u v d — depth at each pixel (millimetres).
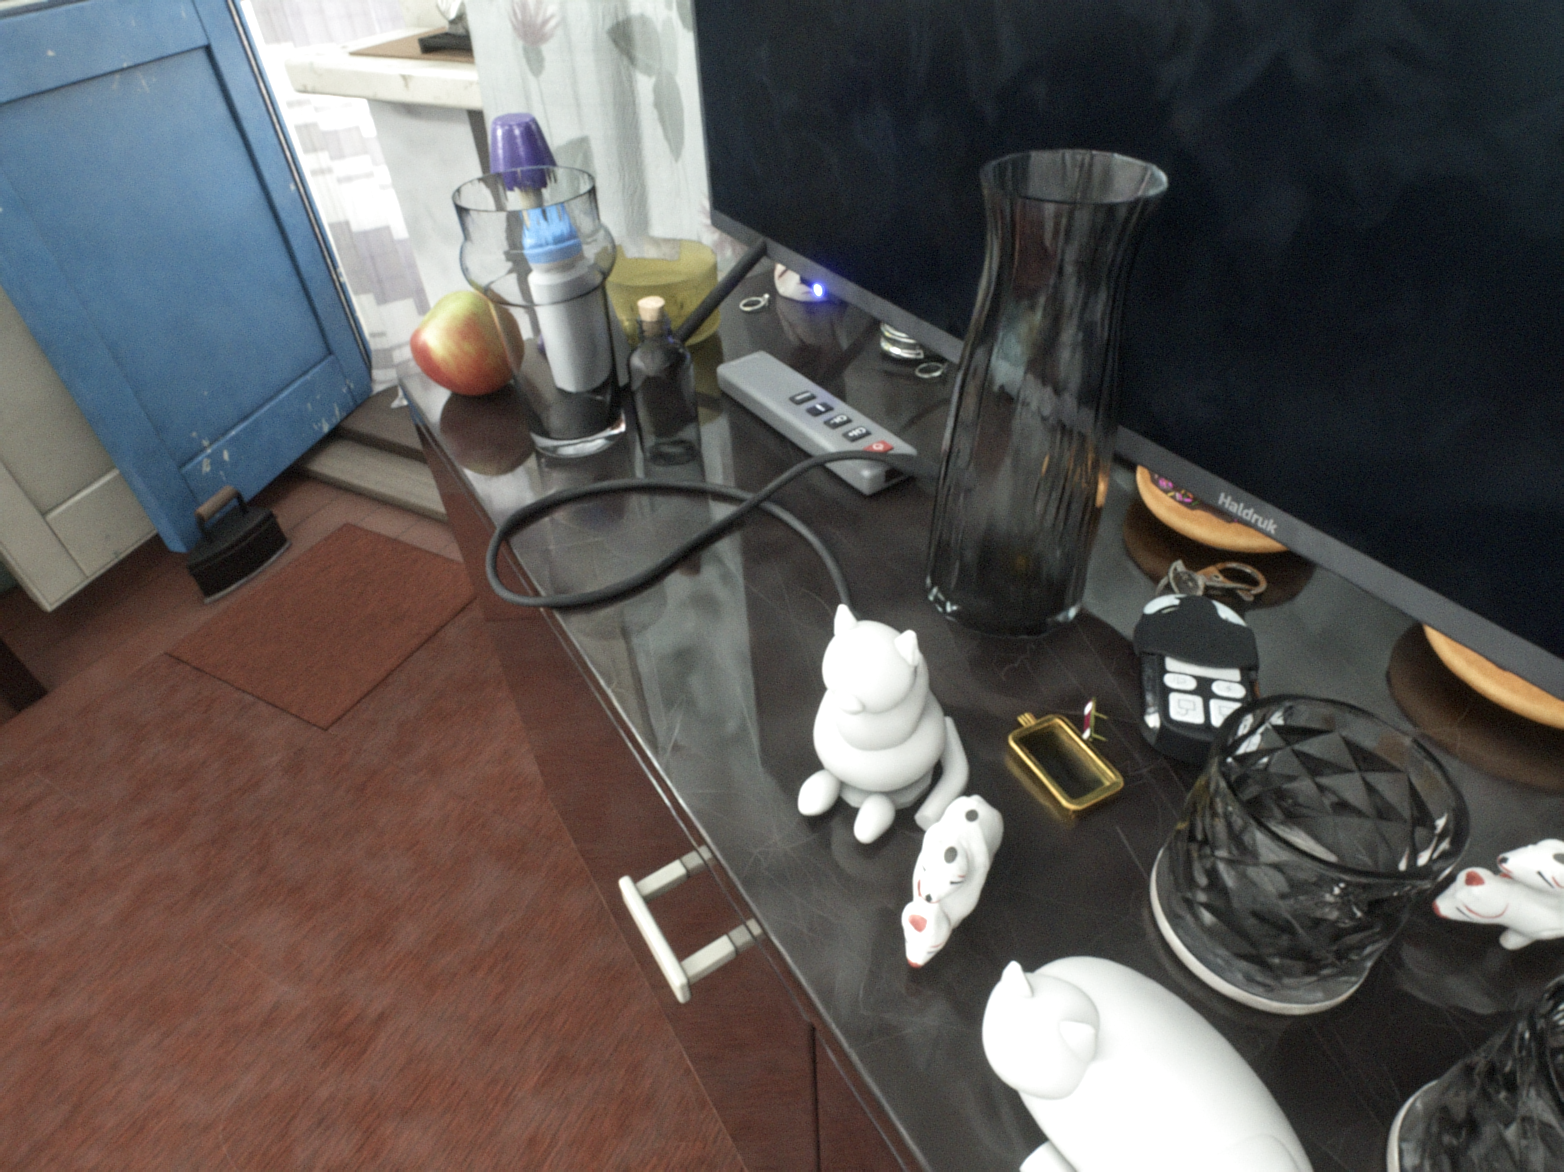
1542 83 247
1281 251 327
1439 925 315
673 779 377
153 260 1485
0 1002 1050
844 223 548
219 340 1631
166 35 1447
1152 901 321
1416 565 329
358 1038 1000
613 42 860
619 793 508
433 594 1579
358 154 1714
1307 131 304
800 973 312
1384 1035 288
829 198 551
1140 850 342
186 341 1565
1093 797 352
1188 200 350
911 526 503
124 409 1455
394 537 1722
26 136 1273
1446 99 267
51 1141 934
